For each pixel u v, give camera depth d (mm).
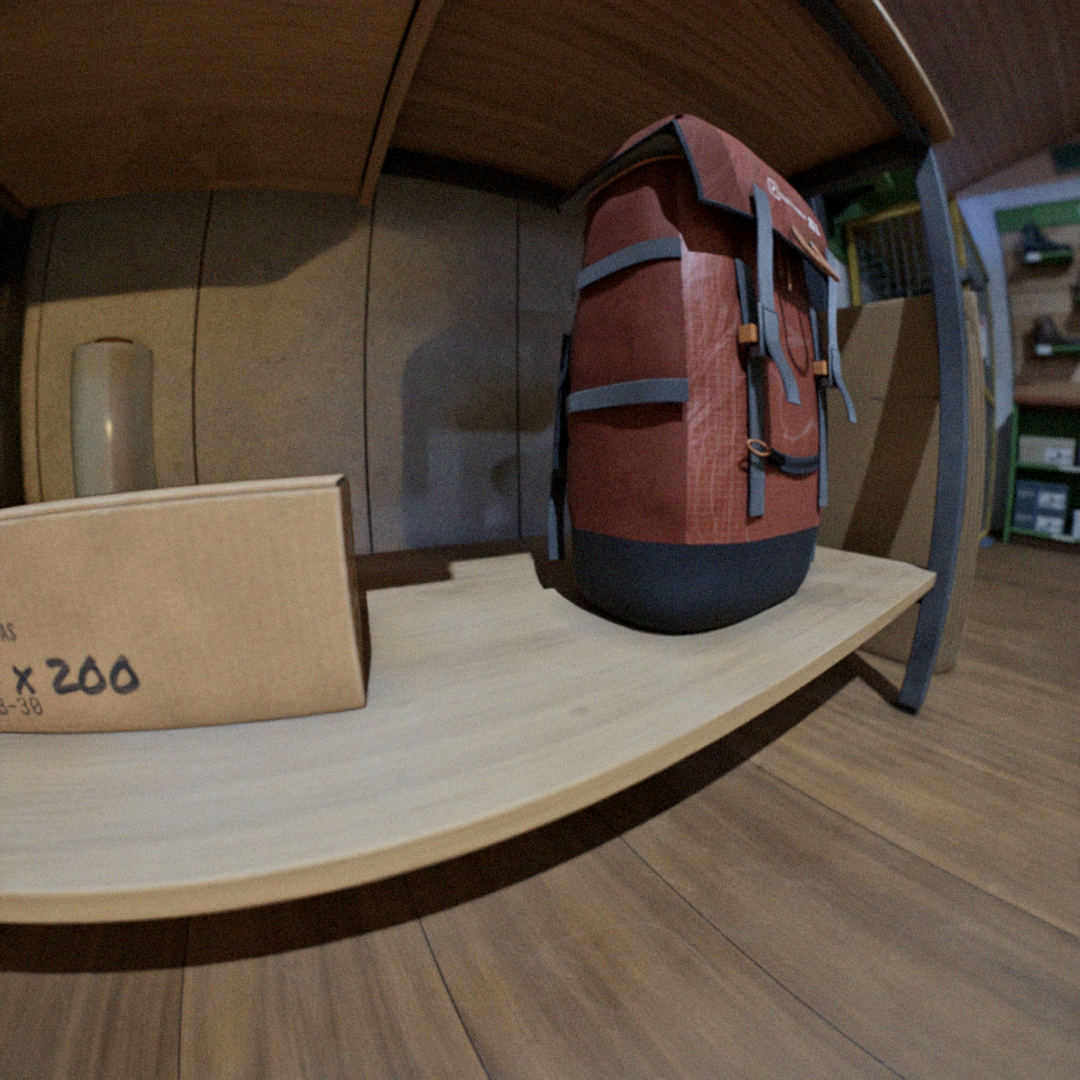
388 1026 163
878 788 350
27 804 86
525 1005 188
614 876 298
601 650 284
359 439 589
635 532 292
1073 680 426
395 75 246
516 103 404
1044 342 1375
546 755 176
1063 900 144
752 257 263
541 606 373
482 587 429
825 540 693
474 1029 169
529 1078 138
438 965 213
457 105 399
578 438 329
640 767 177
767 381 272
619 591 313
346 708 202
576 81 364
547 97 394
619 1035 165
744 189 226
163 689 158
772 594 328
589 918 258
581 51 314
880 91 258
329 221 499
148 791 119
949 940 167
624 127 450
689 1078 131
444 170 515
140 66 143
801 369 307
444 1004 184
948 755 367
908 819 297
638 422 279
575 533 347
